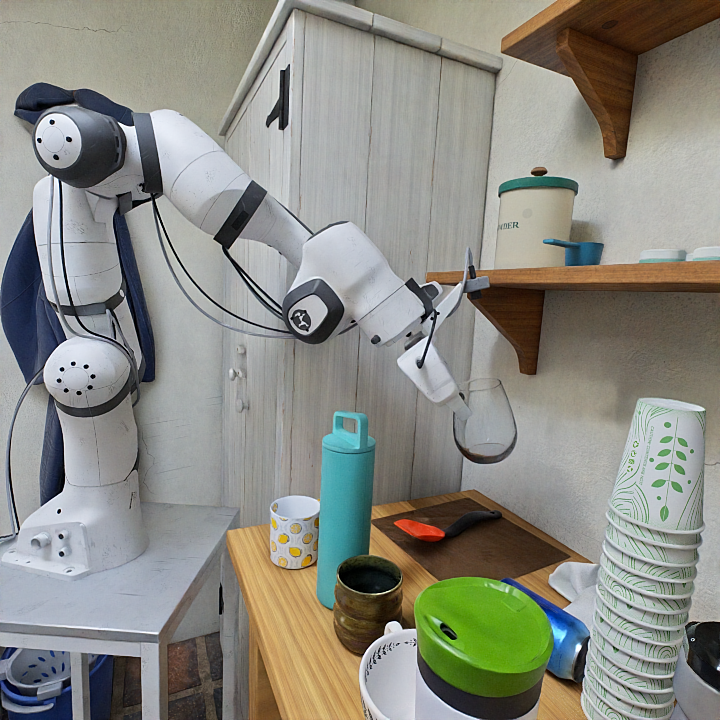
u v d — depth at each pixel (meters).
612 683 0.447
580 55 0.640
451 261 0.982
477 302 0.794
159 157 0.634
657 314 0.668
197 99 1.432
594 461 0.765
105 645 0.632
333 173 0.845
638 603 0.426
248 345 1.149
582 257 0.600
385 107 0.868
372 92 0.854
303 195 0.827
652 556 0.417
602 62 0.659
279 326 0.882
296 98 0.796
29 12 1.232
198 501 1.621
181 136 0.634
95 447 0.734
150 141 0.629
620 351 0.721
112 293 0.733
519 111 0.906
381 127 0.871
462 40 1.064
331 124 0.829
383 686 0.451
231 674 1.025
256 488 1.085
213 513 0.965
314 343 0.676
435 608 0.285
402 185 0.907
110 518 0.761
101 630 0.628
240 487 1.272
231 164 0.660
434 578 0.698
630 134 0.701
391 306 0.606
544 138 0.851
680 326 0.639
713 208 0.601
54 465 1.308
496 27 0.962
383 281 0.611
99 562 0.750
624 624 0.436
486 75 0.950
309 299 0.628
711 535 0.608
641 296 0.689
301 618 0.597
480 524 0.872
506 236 0.719
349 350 0.912
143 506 0.980
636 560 0.425
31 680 1.242
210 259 1.518
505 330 0.827
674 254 0.498
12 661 1.197
